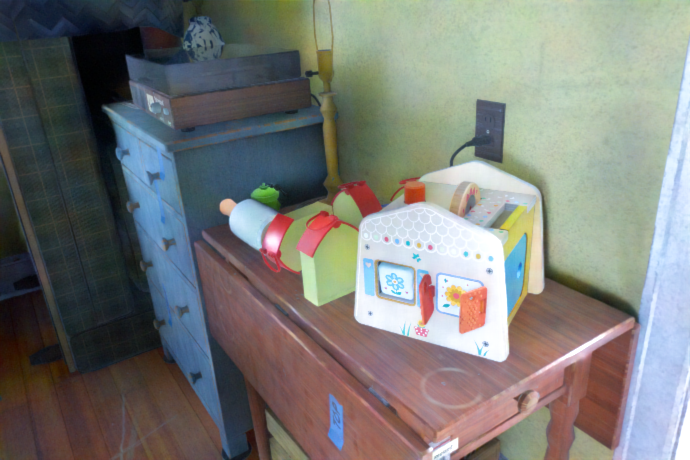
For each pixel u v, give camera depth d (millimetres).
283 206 1419
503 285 706
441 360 762
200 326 1445
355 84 1427
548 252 1042
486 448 1089
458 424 660
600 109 878
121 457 1631
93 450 1664
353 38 1381
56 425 1773
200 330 1458
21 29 1570
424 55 1183
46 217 1761
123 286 1976
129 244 2003
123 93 2394
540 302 883
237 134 1274
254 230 1067
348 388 757
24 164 1683
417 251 752
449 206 821
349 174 1570
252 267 1058
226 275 1099
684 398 884
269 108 1336
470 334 757
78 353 1959
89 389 1931
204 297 1298
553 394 877
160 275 1725
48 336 2260
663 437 919
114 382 1958
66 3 1602
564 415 922
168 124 1271
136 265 2039
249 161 1328
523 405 775
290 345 900
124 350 2045
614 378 896
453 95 1142
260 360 1060
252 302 1007
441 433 647
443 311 766
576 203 961
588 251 967
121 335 2020
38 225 1756
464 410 670
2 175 2450
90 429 1747
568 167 956
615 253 923
